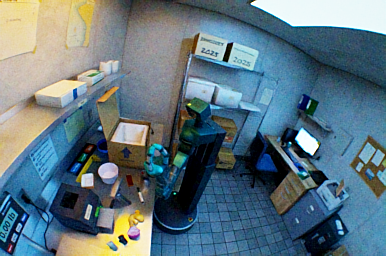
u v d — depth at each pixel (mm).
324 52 1373
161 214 1414
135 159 1067
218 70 2035
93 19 855
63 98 527
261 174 2709
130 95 2104
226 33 1773
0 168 173
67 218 467
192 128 942
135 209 816
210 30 1743
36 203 480
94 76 842
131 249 583
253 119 2499
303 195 1605
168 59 1903
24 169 441
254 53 1515
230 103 1883
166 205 1532
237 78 2113
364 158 1096
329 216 1221
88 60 1007
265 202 2084
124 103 2156
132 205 835
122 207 799
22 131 323
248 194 2202
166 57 1886
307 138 2111
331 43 981
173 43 1799
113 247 524
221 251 1317
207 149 1084
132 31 1652
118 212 760
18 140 285
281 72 2094
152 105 2219
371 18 250
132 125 1265
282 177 2342
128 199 865
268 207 1994
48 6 369
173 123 2360
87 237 544
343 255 699
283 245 1378
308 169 1881
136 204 851
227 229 1601
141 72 1953
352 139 1358
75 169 892
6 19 159
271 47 1885
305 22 887
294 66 2045
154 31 1691
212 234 1514
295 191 1671
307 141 2102
